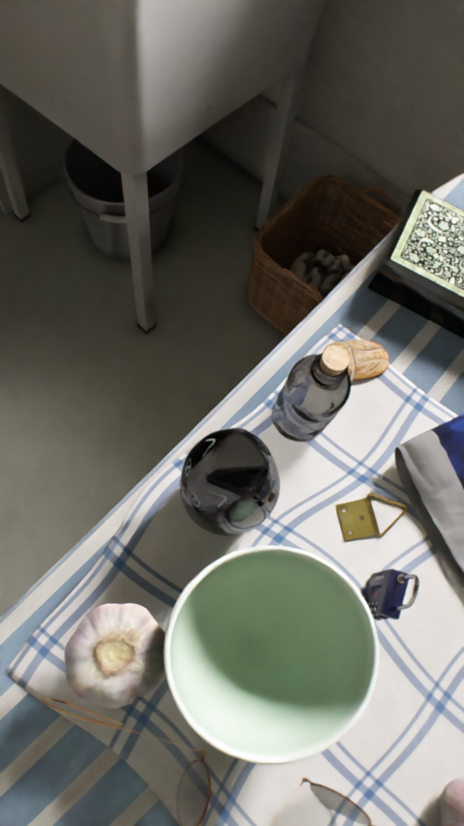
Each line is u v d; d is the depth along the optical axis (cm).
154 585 37.5
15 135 135.9
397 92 107.0
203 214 154.6
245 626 35.5
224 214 154.6
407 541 38.2
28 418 135.0
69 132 94.0
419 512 38.7
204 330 142.4
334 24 106.0
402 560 37.8
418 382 42.3
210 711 30.5
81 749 34.0
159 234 142.5
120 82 72.1
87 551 38.3
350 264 139.8
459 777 32.9
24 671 35.5
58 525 126.5
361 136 122.2
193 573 37.7
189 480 33.6
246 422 41.2
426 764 33.2
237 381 137.8
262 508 31.8
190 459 33.8
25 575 122.8
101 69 71.9
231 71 85.8
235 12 74.3
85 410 135.6
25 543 125.2
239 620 35.4
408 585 37.2
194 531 38.7
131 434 133.5
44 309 144.9
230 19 74.8
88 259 149.9
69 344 141.5
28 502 128.3
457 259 41.5
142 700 35.0
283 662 34.4
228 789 33.1
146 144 85.3
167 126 85.5
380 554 38.0
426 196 43.5
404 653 35.7
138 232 106.3
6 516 127.2
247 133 148.3
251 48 84.4
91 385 137.7
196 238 151.9
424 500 38.2
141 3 60.9
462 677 35.0
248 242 151.4
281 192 155.7
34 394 137.1
